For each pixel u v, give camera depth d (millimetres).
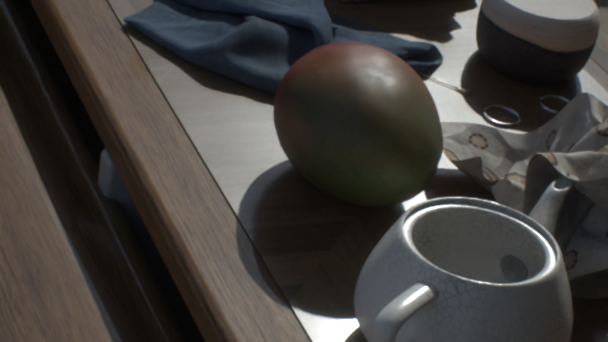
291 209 1009
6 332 946
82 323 966
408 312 808
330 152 963
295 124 984
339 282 947
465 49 1262
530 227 891
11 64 1234
